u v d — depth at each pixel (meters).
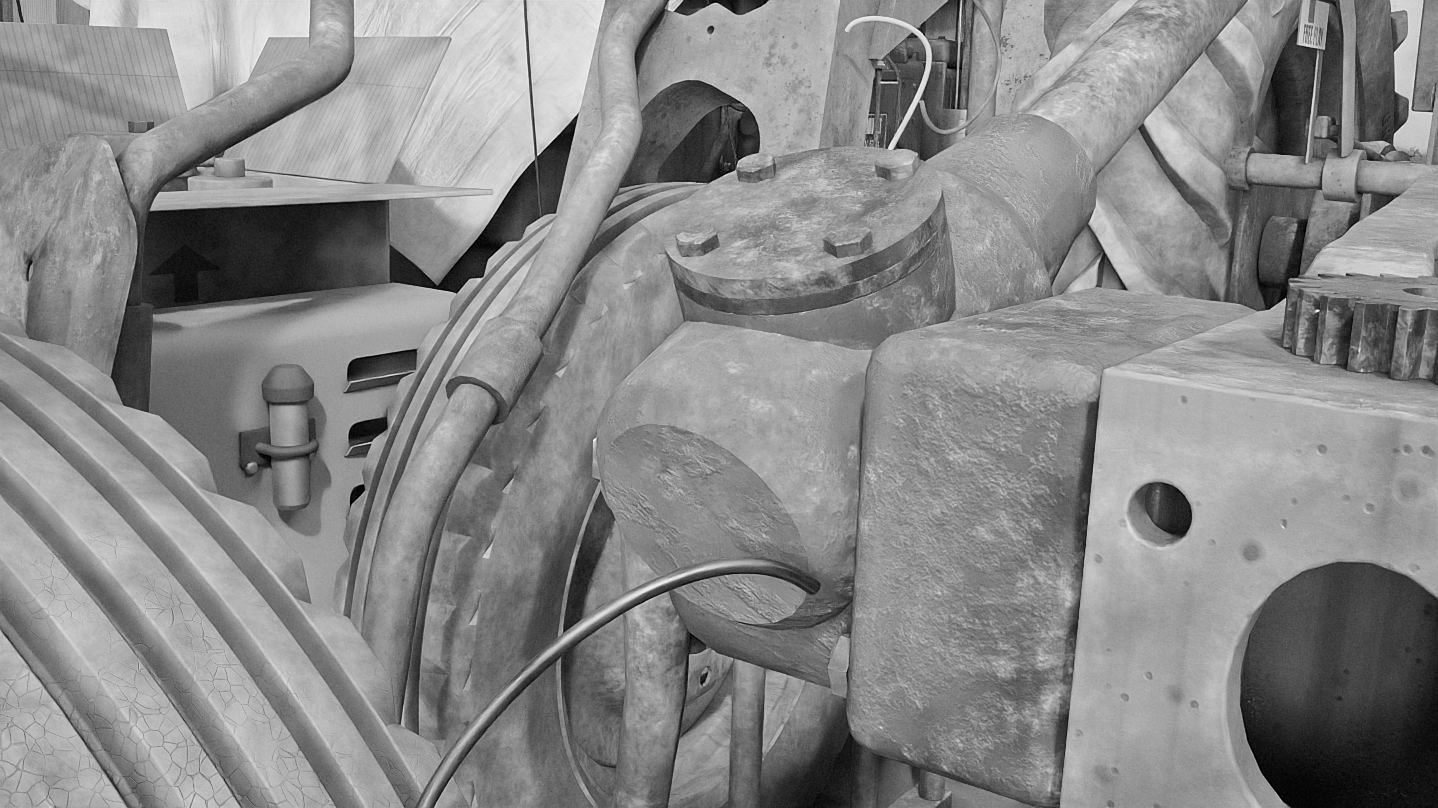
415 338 1.085
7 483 0.401
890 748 0.434
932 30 5.751
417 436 0.956
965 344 0.407
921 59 3.433
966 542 0.406
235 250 1.100
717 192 0.502
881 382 0.415
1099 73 0.644
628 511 0.480
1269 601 0.476
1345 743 0.467
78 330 0.737
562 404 0.971
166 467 0.445
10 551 0.376
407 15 1.488
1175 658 0.364
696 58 1.149
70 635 0.368
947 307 0.473
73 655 0.366
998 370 0.395
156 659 0.385
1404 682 0.453
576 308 0.981
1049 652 0.397
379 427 1.109
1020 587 0.398
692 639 1.442
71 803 0.341
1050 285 0.520
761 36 1.118
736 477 0.436
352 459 1.056
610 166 0.982
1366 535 0.332
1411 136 2.440
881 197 0.471
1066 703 0.399
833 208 0.471
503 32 1.562
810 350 0.447
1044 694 0.400
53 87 1.292
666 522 0.471
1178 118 1.553
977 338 0.414
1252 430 0.344
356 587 0.955
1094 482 0.370
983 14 1.194
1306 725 0.474
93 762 0.351
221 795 0.367
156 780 0.360
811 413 0.434
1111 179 1.580
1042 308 0.477
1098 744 0.380
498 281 1.015
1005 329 0.432
